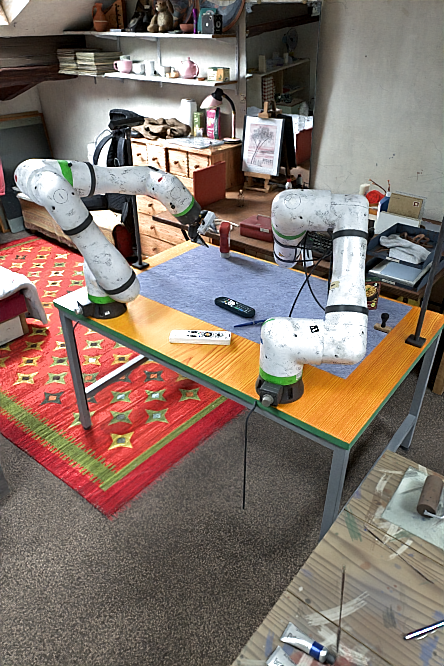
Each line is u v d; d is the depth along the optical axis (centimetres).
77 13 359.0
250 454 233.2
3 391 270.9
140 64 355.9
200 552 190.2
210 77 325.1
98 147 381.7
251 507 207.8
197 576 181.9
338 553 107.2
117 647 161.1
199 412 257.3
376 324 190.2
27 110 465.9
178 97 368.7
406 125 278.0
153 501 210.2
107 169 174.4
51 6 334.8
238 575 182.4
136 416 254.5
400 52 264.5
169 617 169.4
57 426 247.9
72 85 435.0
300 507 207.9
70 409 258.8
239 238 263.4
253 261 242.9
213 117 346.5
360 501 118.8
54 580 180.3
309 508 207.5
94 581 180.1
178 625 167.1
